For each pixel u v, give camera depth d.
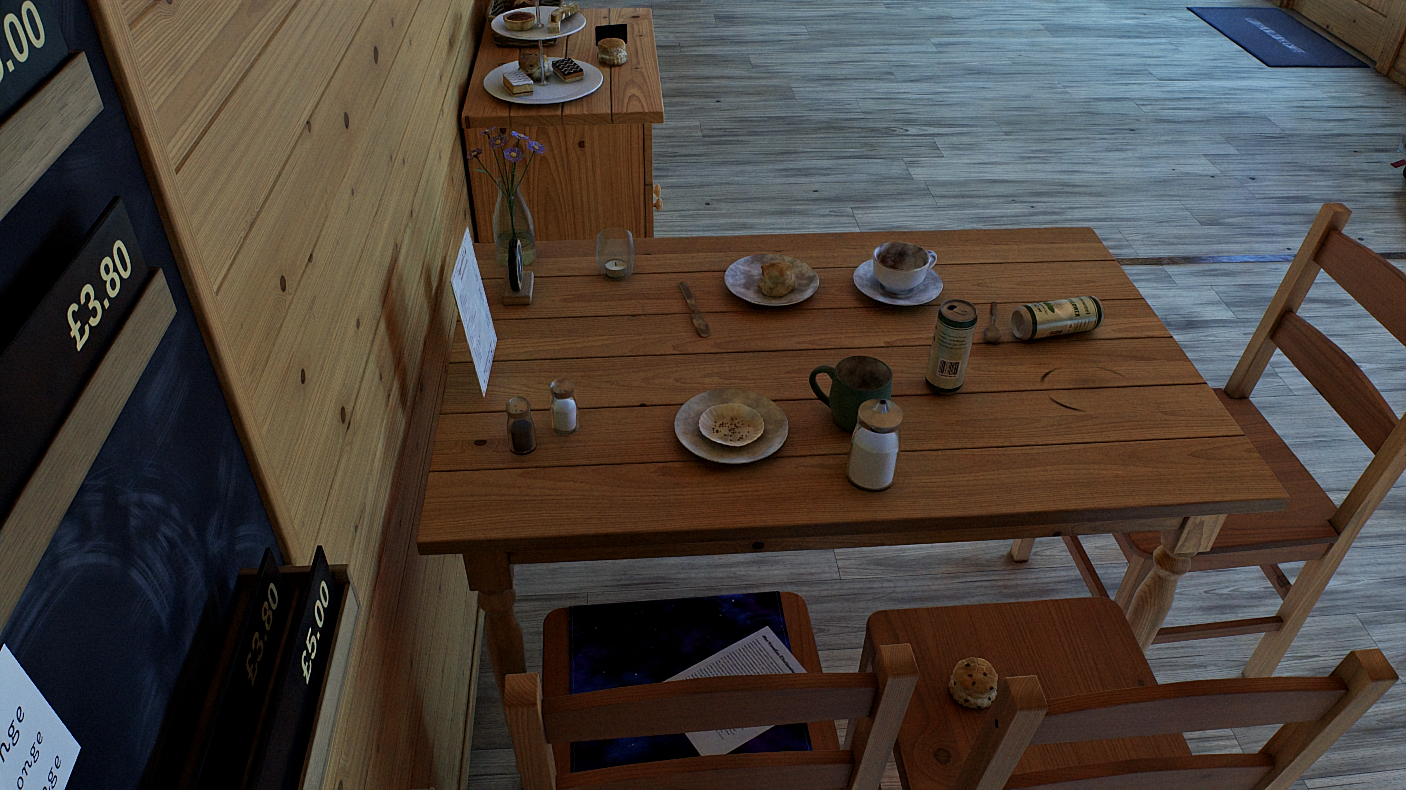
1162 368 1.600
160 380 0.681
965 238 1.909
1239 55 4.777
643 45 2.376
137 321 0.589
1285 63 4.694
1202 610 2.159
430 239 1.743
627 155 2.159
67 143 0.516
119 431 0.621
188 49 0.768
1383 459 1.629
